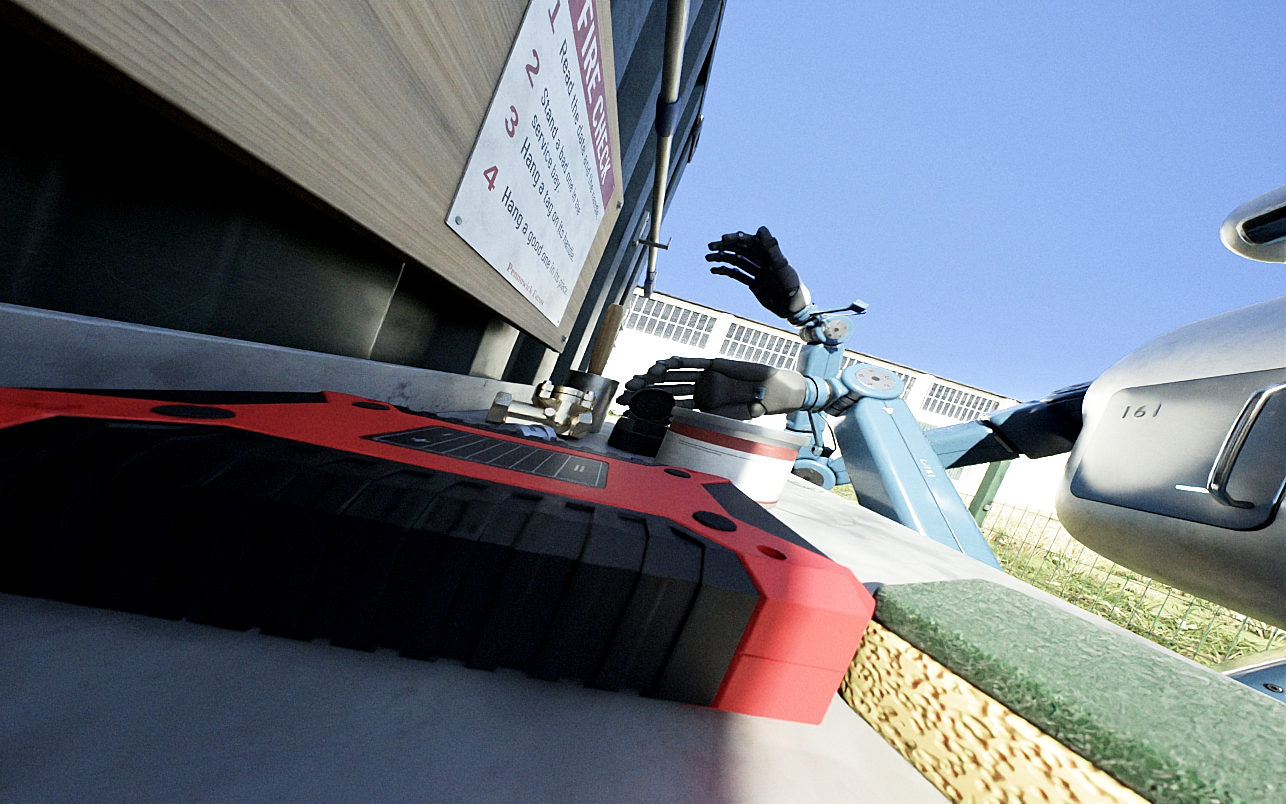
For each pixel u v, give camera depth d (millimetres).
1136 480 337
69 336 99
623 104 655
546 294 419
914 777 56
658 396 386
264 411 76
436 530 51
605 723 53
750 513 90
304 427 71
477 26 181
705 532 65
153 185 152
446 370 423
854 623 55
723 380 450
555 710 53
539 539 53
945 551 226
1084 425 434
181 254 161
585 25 271
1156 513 312
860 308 573
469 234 239
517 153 254
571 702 55
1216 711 53
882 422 379
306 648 54
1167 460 318
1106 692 51
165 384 123
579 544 54
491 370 498
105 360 107
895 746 60
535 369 699
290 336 211
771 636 55
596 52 303
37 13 76
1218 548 267
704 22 912
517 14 204
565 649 53
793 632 55
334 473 54
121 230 151
